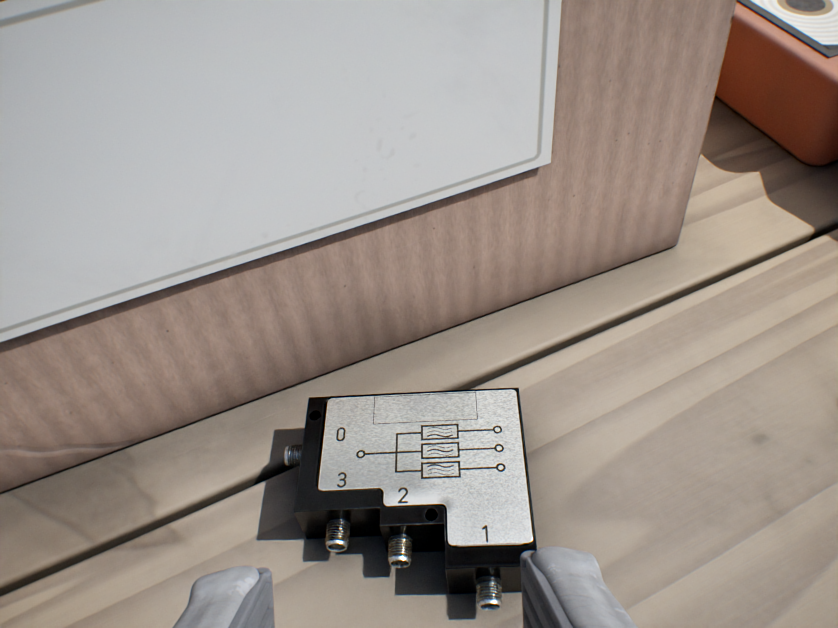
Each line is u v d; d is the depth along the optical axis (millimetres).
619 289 255
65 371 196
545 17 175
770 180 287
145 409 217
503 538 181
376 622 187
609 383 229
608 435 217
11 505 217
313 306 214
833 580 184
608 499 204
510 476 192
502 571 179
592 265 253
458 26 168
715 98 326
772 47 283
